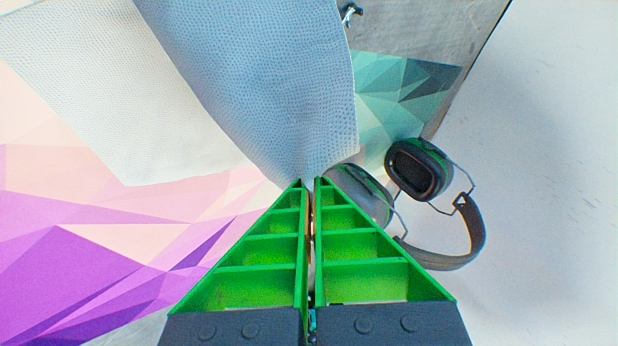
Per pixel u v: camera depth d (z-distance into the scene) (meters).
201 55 0.153
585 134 0.501
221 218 0.401
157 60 0.229
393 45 0.396
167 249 0.374
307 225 0.118
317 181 0.140
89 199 0.268
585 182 0.522
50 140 0.220
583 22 0.466
